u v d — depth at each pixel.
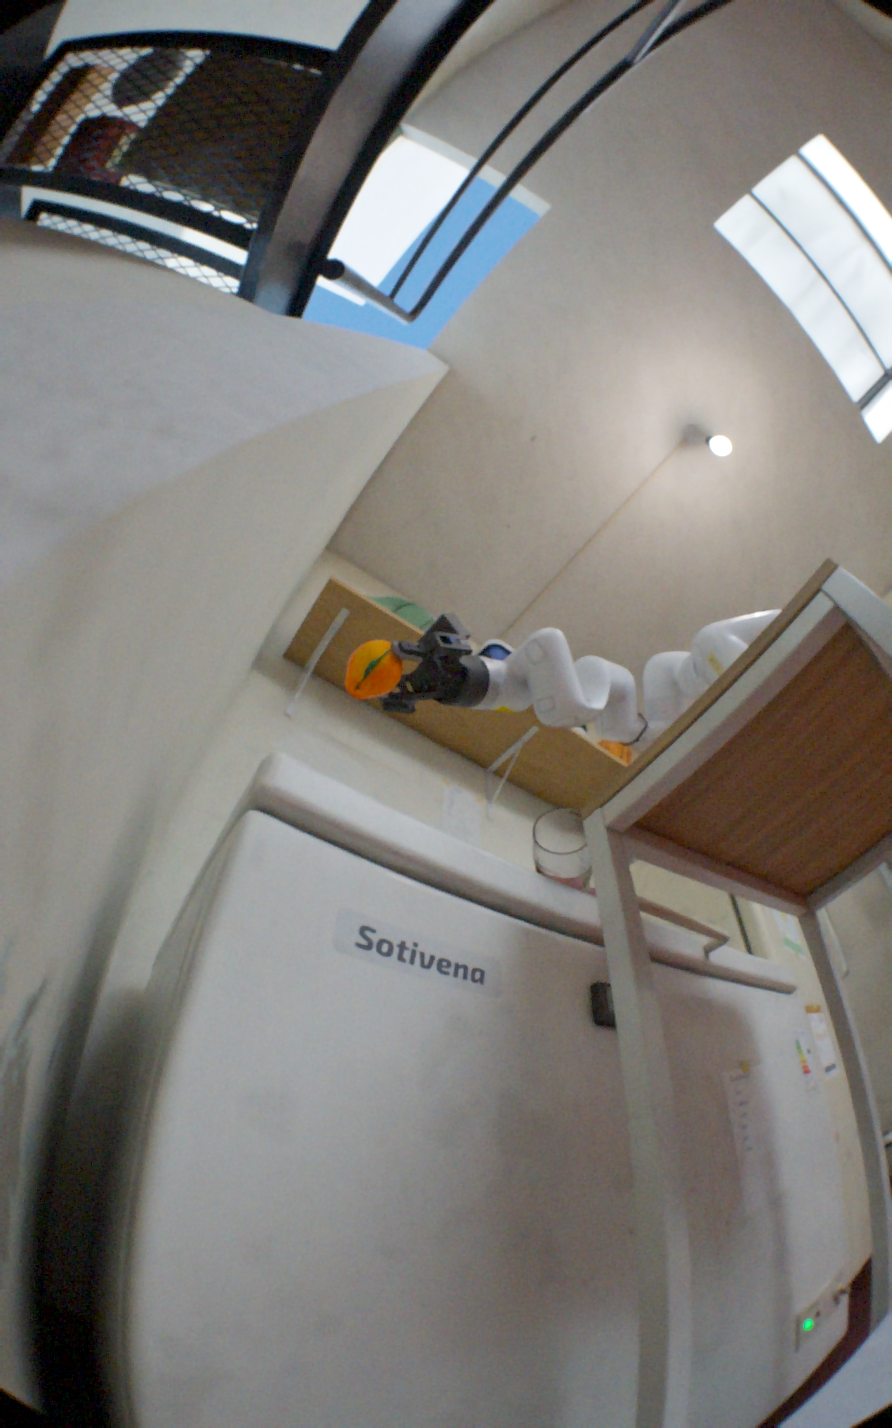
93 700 0.107
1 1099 0.093
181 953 0.321
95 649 0.092
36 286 0.101
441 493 2.007
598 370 1.654
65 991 0.221
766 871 0.533
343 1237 0.171
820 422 1.653
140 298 0.155
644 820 0.462
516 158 1.084
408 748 1.628
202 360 0.137
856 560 2.055
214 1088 0.201
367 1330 0.123
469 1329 0.142
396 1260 0.171
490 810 1.674
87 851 0.174
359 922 0.338
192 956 0.257
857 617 0.265
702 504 1.976
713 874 0.488
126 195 0.245
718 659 0.623
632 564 2.181
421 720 1.679
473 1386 0.099
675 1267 0.149
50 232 0.180
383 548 2.164
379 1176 0.213
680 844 0.489
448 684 0.681
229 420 0.115
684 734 0.388
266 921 0.294
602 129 0.949
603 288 1.433
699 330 1.495
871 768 0.423
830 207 1.086
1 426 0.057
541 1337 0.146
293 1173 0.189
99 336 0.103
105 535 0.068
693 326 1.488
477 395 1.744
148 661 0.148
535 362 1.650
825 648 0.336
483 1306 0.161
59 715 0.086
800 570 2.129
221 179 0.264
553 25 0.541
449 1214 0.211
